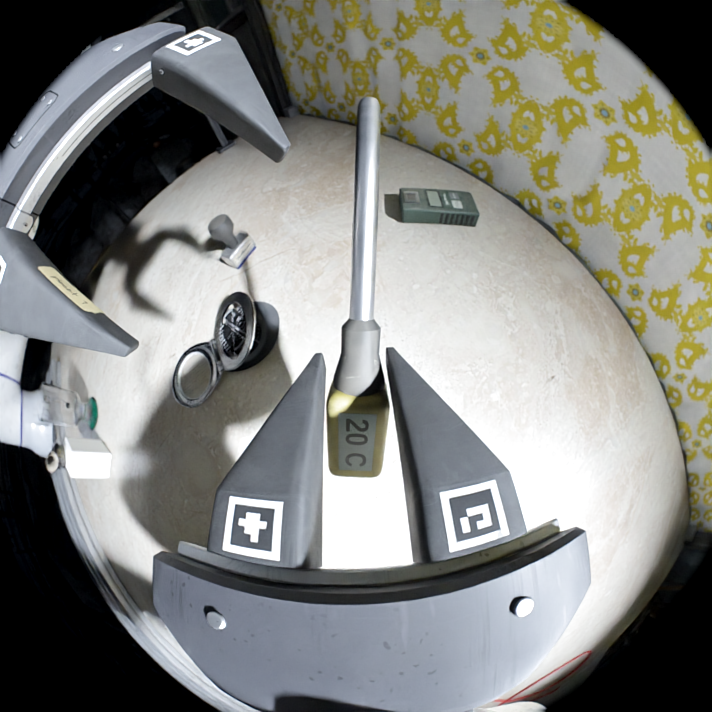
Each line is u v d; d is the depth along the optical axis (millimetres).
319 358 113
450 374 239
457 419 78
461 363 241
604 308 235
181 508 218
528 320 246
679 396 135
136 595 147
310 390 96
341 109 421
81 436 266
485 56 116
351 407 104
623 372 204
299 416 85
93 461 202
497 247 281
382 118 365
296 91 431
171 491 226
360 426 106
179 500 221
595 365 216
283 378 257
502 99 170
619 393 197
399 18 107
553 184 221
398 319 263
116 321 333
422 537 50
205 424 250
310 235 316
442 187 327
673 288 113
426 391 90
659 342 166
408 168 350
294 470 67
